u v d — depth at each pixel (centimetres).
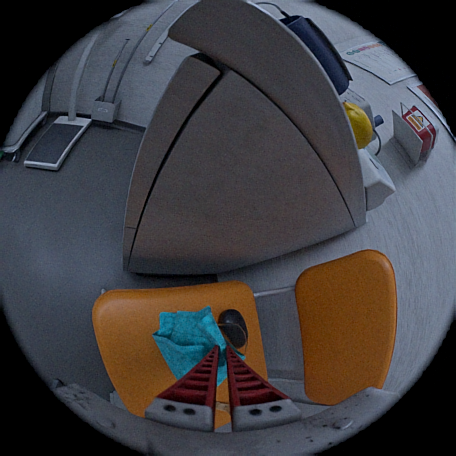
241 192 13.0
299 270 45.5
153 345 19.8
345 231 33.2
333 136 7.4
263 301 54.3
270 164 10.0
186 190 11.7
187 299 28.6
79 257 43.1
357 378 11.4
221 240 25.0
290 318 43.8
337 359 18.0
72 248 41.6
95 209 54.7
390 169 23.6
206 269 57.2
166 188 11.0
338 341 19.6
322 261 39.9
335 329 21.1
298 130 7.3
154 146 7.4
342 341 18.8
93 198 55.1
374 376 8.2
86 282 41.9
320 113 5.9
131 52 25.4
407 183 19.2
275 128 7.2
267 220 19.6
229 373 6.3
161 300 25.1
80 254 43.9
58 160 37.3
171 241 22.5
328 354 20.3
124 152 74.4
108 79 35.0
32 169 24.2
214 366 7.4
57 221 38.1
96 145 60.8
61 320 25.2
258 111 6.1
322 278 26.4
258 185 12.3
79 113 46.0
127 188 70.2
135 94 57.2
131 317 20.0
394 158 21.8
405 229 20.2
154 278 64.6
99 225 54.4
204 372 6.7
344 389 12.1
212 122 6.6
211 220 17.5
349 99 16.1
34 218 26.8
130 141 79.5
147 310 22.5
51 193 36.6
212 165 9.6
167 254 29.7
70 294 34.1
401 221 21.4
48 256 30.7
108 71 31.4
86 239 47.9
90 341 31.2
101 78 33.1
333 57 6.8
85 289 40.4
